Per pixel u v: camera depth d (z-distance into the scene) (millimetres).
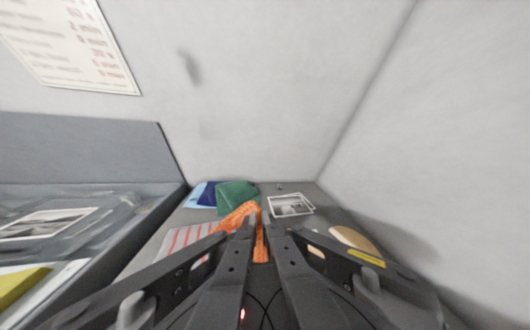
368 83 393
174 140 429
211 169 537
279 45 306
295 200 500
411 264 285
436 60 255
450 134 235
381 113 360
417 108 282
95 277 235
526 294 167
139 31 262
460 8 228
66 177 456
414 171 284
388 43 333
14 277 195
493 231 191
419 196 275
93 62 279
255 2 258
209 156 491
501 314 183
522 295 170
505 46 186
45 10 228
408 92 299
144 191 538
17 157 387
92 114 347
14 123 329
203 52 296
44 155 394
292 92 380
